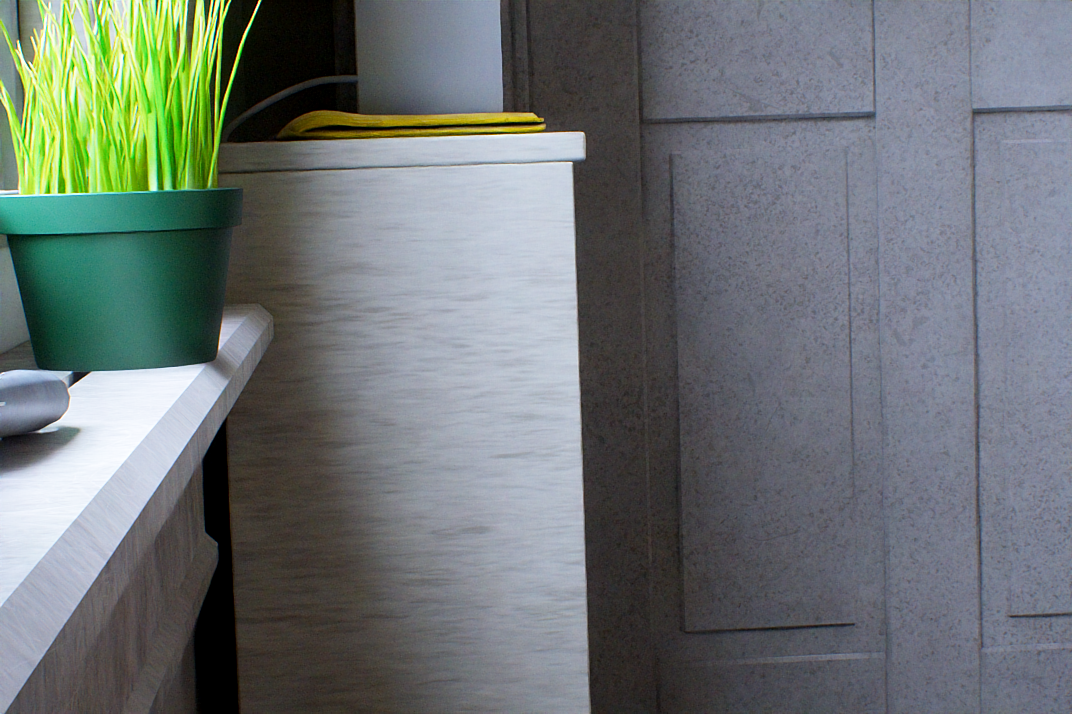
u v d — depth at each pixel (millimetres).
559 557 1347
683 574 2267
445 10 1592
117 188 869
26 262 868
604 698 2266
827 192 2245
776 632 2286
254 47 2155
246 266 1318
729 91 2224
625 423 2244
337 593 1338
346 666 1343
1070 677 2302
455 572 1343
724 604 2272
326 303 1323
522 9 2158
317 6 2156
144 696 887
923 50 2235
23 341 1020
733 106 2226
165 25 867
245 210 1315
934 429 2268
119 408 722
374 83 1592
